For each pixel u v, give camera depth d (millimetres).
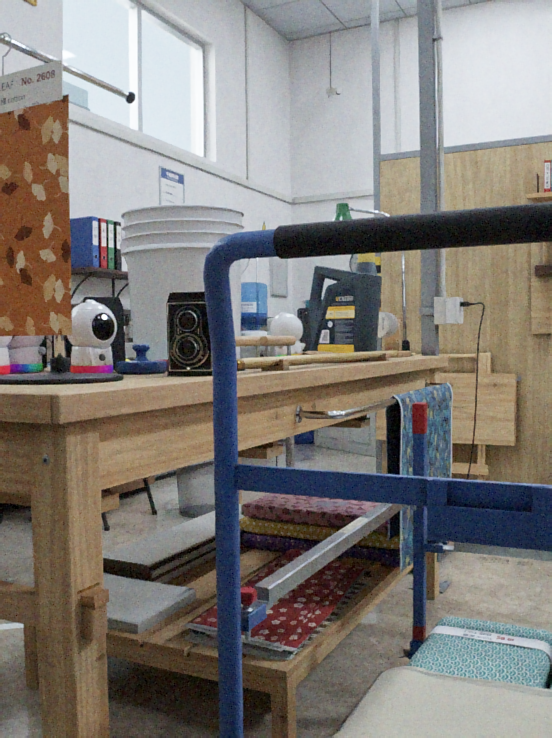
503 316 3963
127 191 4934
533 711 1101
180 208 1640
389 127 6784
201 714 1638
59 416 782
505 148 3915
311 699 1704
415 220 634
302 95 7163
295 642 1523
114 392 864
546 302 3826
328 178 7081
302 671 1527
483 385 3949
